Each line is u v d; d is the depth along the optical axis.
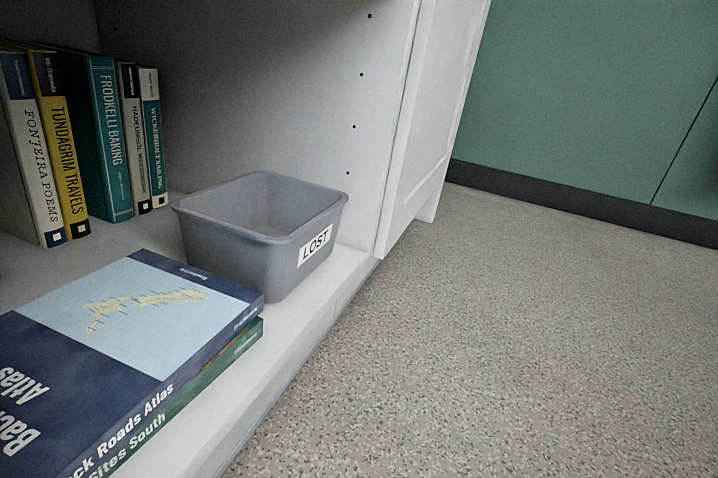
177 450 0.260
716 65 1.137
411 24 0.429
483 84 1.386
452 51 0.654
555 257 1.048
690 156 1.242
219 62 0.530
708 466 0.511
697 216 1.290
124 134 0.499
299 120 0.518
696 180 1.259
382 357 0.602
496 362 0.631
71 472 0.205
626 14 1.169
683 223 1.311
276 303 0.419
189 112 0.581
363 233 0.548
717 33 1.111
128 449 0.247
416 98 0.471
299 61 0.487
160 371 0.263
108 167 0.488
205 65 0.540
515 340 0.691
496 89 1.376
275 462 0.428
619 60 1.217
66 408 0.229
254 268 0.392
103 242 0.476
